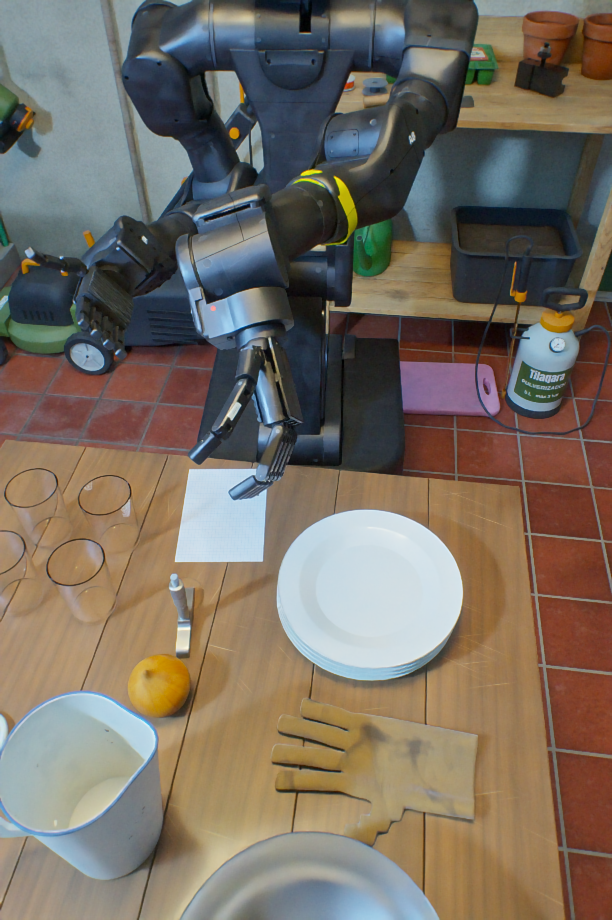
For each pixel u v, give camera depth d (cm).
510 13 206.9
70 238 283.6
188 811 75.8
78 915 69.2
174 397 235.1
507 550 99.4
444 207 253.1
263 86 109.4
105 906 69.7
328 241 85.1
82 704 65.7
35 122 250.3
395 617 87.9
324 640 84.4
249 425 171.0
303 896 68.4
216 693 85.0
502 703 83.8
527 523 196.7
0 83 229.1
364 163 85.5
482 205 250.7
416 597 89.8
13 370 245.8
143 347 254.3
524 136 231.6
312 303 142.6
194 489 107.9
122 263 100.7
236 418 60.0
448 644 89.3
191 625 91.0
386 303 234.2
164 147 250.7
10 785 61.5
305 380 152.2
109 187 264.9
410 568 92.9
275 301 66.4
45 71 236.9
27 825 61.1
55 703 64.4
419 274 246.4
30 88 241.7
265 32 103.2
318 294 141.0
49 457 113.0
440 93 96.8
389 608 88.8
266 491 107.5
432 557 92.6
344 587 91.1
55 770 70.0
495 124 183.1
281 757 78.4
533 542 192.0
